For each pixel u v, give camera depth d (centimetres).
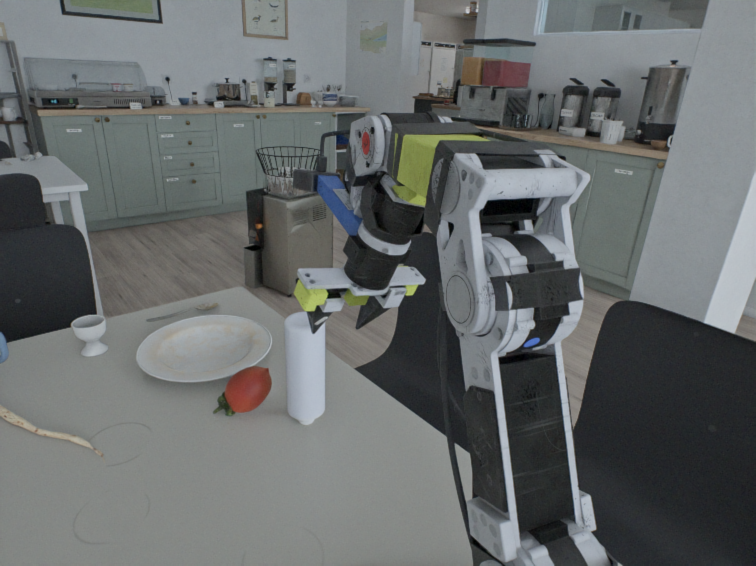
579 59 328.8
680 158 99.2
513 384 31.7
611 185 284.2
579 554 30.7
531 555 30.2
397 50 456.5
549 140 305.1
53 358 80.4
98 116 346.5
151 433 65.1
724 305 109.1
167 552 49.2
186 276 303.3
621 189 280.3
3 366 77.7
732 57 88.9
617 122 276.4
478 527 33.2
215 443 63.9
